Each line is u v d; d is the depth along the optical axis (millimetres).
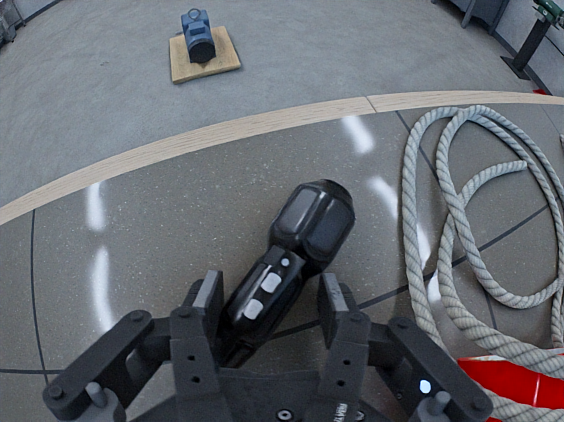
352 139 197
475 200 180
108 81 1512
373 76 1511
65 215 172
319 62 1542
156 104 1399
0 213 172
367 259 163
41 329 138
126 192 179
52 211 173
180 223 171
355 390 62
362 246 166
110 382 69
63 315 144
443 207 177
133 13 1944
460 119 195
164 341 96
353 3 1967
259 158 189
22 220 170
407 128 204
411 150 184
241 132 199
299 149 193
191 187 180
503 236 169
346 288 134
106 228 169
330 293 122
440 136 203
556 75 1454
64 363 131
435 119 203
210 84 1452
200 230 169
